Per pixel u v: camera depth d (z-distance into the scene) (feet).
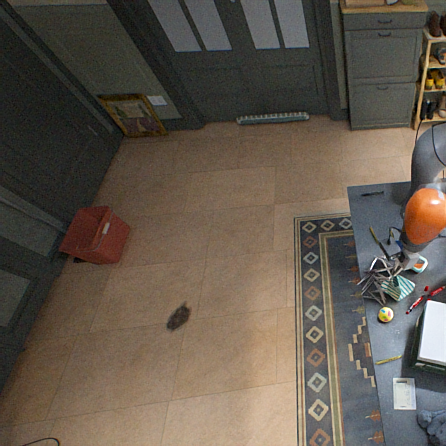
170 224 7.353
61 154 6.942
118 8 6.516
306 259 6.914
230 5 7.020
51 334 5.826
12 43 6.145
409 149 9.187
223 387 5.416
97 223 6.877
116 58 7.387
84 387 5.343
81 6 6.405
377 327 3.426
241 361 5.669
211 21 7.272
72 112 7.378
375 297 3.574
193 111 8.914
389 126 9.663
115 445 4.896
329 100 9.241
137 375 5.478
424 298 3.642
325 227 7.434
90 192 7.589
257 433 5.050
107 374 5.471
